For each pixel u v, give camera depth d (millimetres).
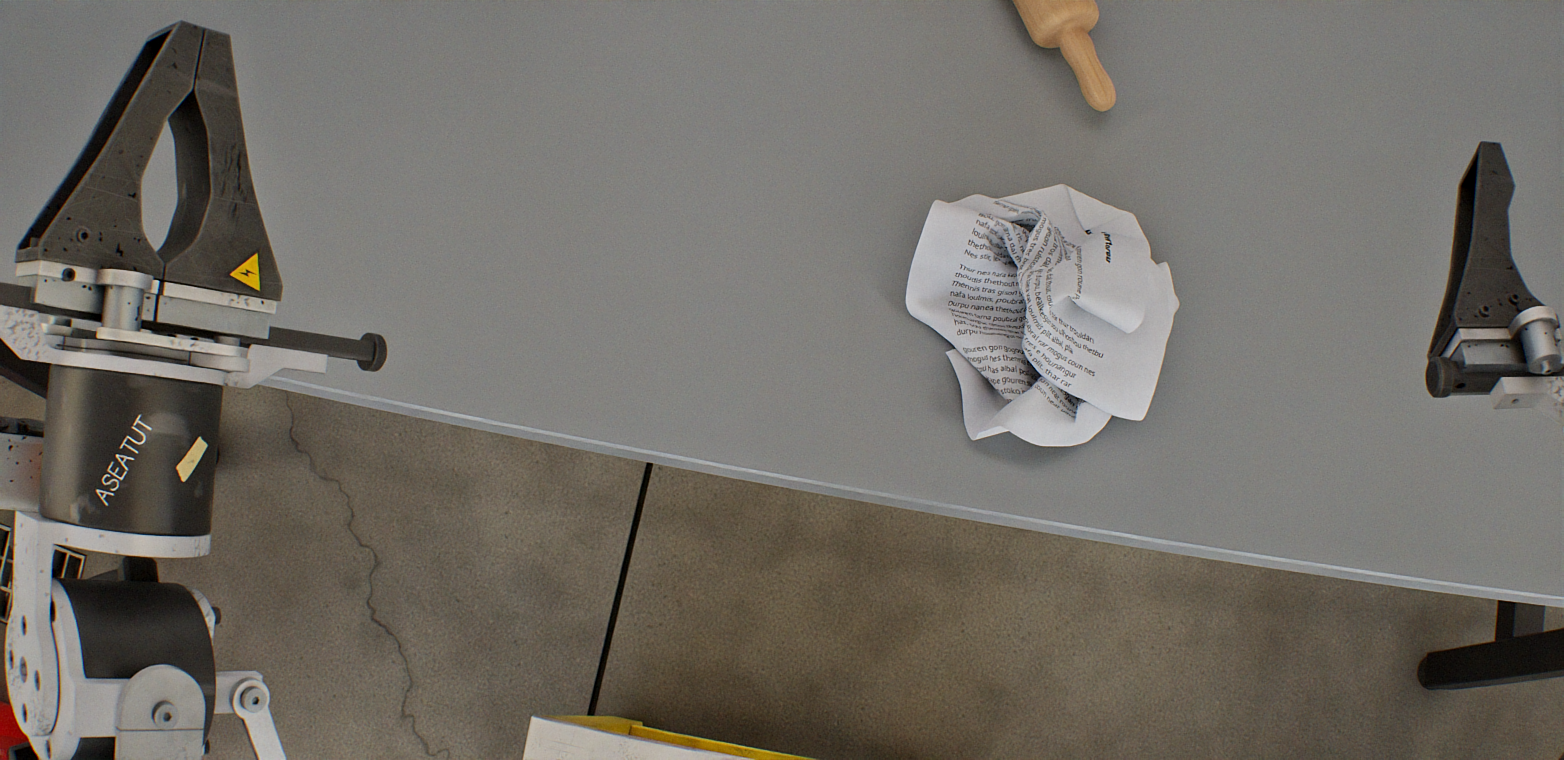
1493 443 647
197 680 337
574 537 1375
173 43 342
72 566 1363
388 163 683
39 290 314
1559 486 640
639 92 697
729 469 642
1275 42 715
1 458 346
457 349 654
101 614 321
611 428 644
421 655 1335
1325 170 692
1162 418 649
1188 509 636
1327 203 686
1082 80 676
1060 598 1364
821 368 654
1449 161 696
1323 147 696
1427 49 718
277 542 1366
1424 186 691
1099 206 675
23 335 314
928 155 689
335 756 1300
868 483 638
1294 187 688
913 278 648
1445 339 372
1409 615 1359
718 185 682
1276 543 631
